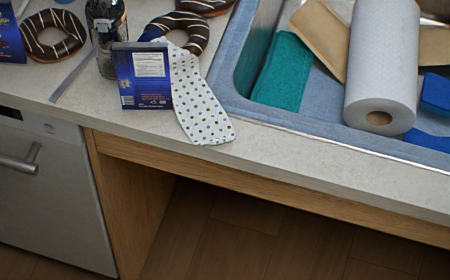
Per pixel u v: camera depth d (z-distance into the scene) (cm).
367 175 146.2
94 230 198.8
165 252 233.9
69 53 155.9
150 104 150.8
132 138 153.9
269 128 150.8
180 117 151.4
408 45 163.7
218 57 157.6
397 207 145.7
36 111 156.7
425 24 180.5
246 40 160.7
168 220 238.5
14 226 212.1
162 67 142.4
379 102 158.1
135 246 218.0
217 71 156.3
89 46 159.6
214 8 160.1
